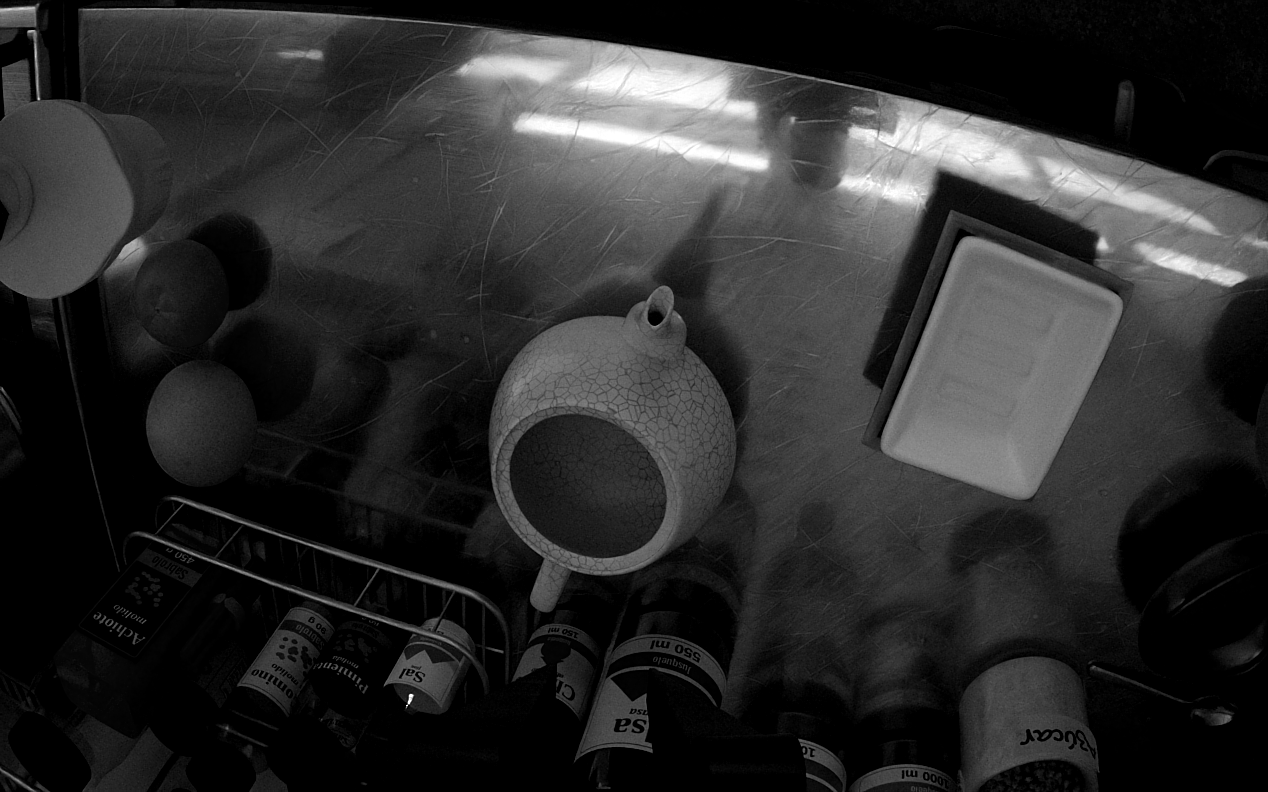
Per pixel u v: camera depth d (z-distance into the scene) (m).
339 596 0.643
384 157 0.482
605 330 0.456
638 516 0.527
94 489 0.629
